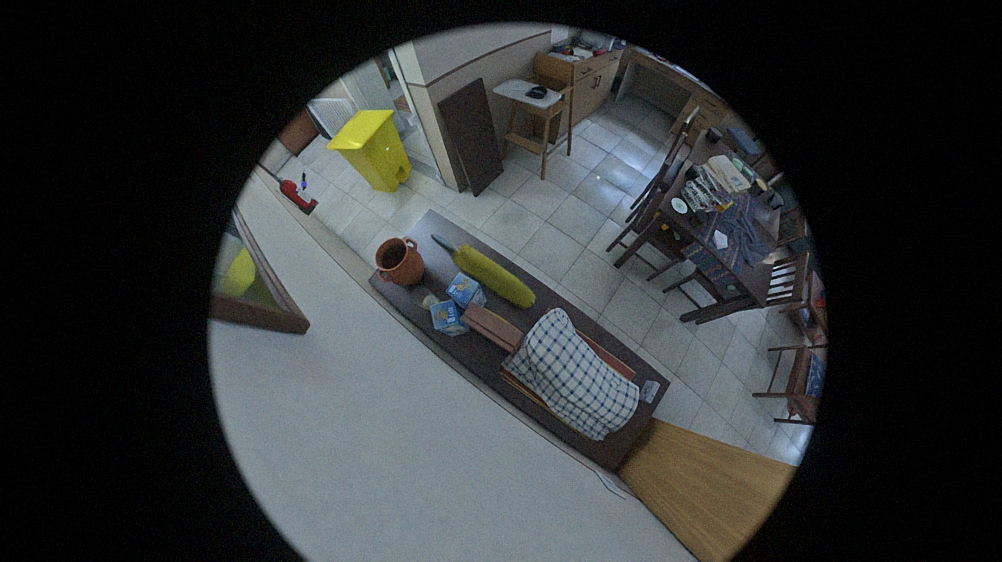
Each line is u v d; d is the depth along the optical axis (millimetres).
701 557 280
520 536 160
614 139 1914
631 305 1654
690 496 422
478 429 345
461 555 109
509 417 562
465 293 606
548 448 523
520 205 1774
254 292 149
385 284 794
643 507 507
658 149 1910
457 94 993
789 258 887
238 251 164
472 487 191
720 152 1046
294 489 73
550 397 686
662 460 601
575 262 1701
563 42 1139
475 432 326
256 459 67
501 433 403
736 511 290
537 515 210
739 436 1491
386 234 1747
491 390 737
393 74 2213
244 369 98
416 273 706
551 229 1741
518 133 1779
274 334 152
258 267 181
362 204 1803
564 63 994
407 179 1833
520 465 318
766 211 982
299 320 177
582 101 1578
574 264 1698
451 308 601
